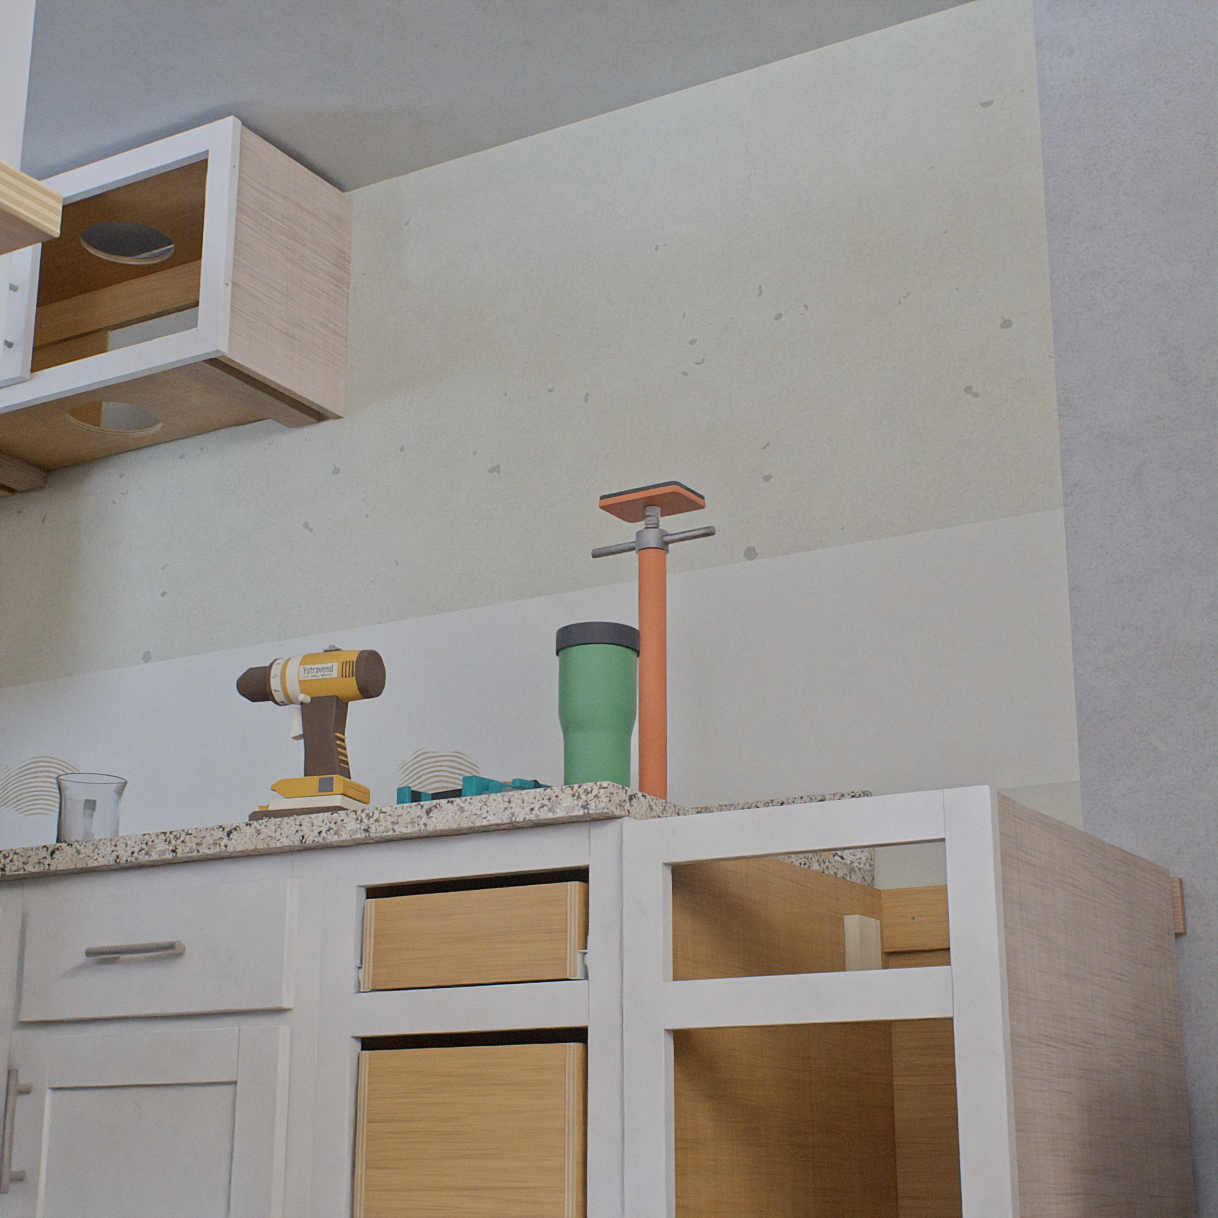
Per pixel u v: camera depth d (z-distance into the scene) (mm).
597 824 2017
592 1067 1954
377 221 3244
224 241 2971
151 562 3324
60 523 3460
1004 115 2694
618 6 2777
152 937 2260
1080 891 2010
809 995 1845
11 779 3373
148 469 3380
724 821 1930
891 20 2807
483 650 2930
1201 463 2439
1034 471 2549
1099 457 2509
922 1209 2364
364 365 3184
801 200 2830
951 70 2754
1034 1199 1775
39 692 3388
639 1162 1896
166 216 3260
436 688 2957
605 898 1991
